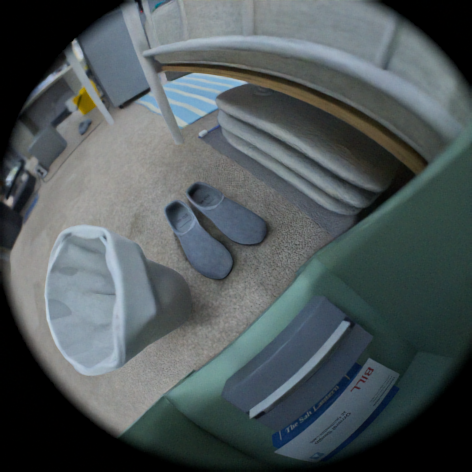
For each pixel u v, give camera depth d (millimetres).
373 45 58
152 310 161
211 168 505
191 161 522
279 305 232
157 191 476
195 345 304
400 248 106
